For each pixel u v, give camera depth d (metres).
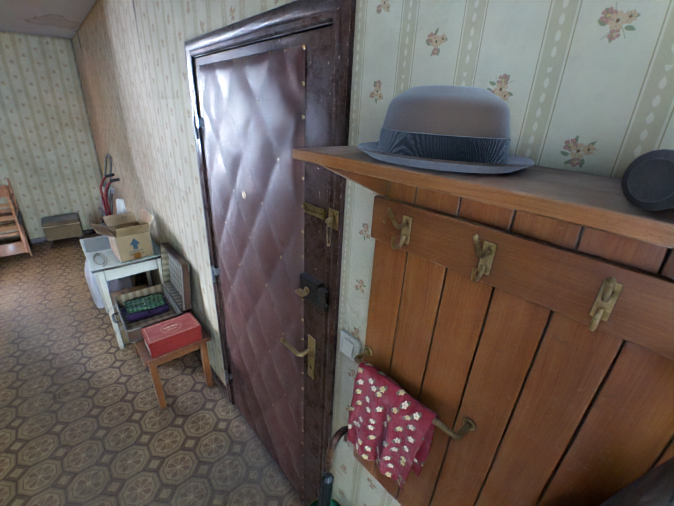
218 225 1.519
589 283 0.452
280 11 0.829
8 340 2.570
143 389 2.213
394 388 0.762
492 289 0.586
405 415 0.736
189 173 1.703
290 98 0.889
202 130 1.436
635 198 0.236
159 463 1.752
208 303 2.015
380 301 0.815
